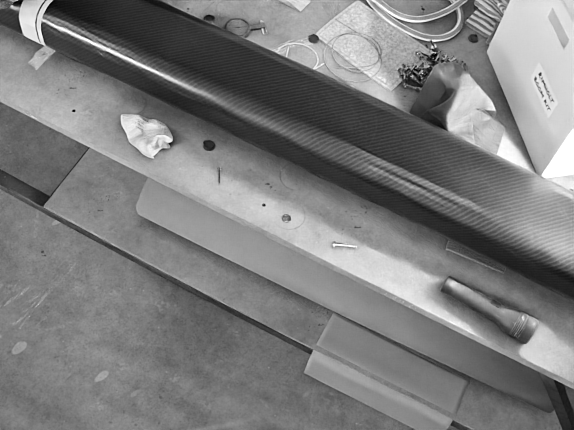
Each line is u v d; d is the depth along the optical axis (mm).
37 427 2270
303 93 1659
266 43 1920
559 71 1638
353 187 1649
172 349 2444
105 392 2350
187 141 1748
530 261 1553
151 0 1761
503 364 2012
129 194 2348
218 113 1671
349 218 1688
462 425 2096
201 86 1656
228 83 1653
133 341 2443
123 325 2467
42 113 1749
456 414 2097
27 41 1853
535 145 1789
